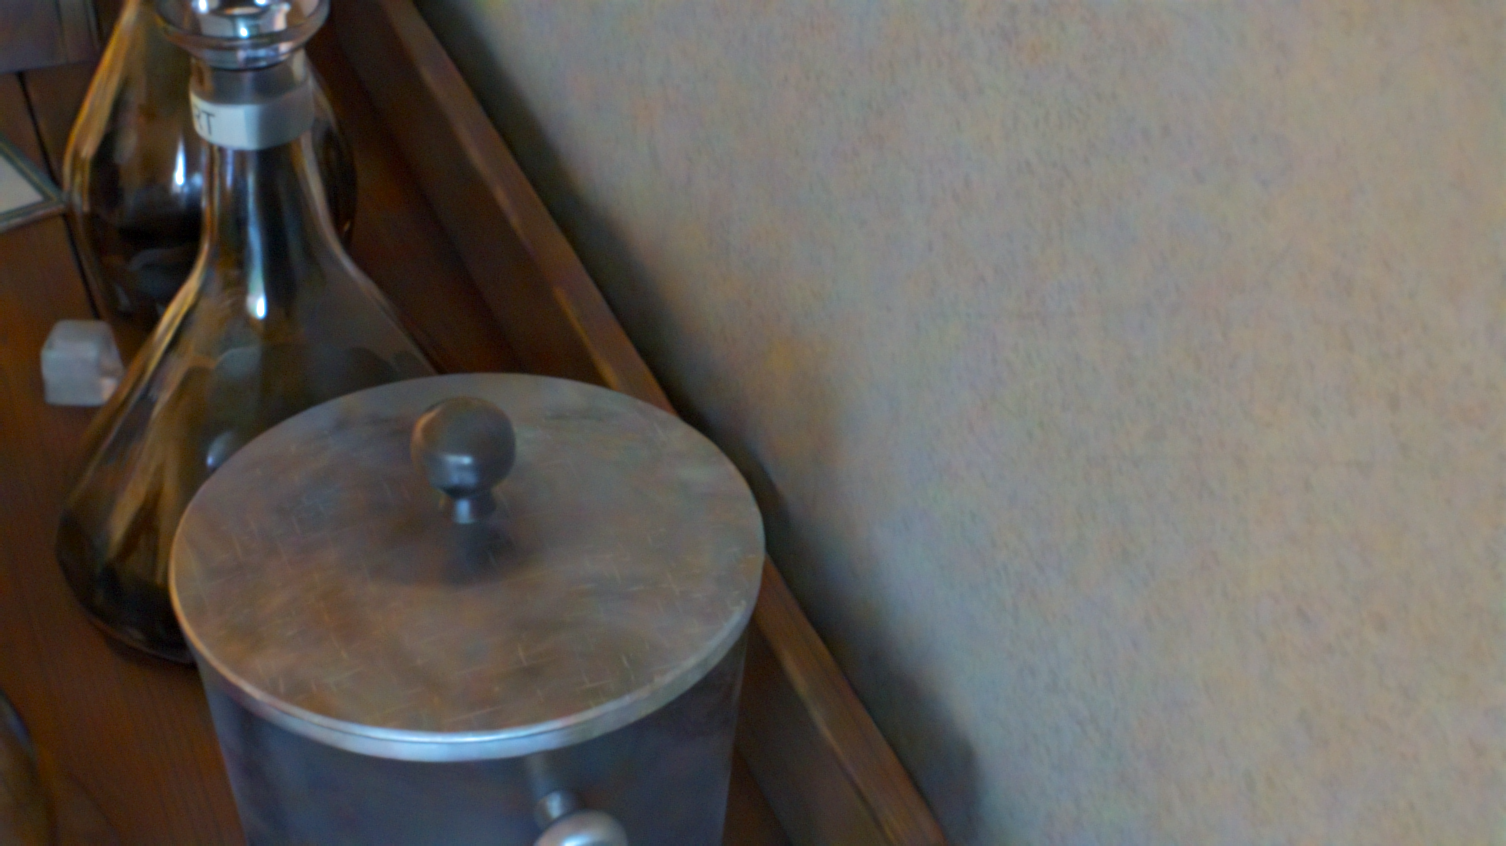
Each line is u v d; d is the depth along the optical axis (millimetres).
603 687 613
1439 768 492
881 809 700
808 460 818
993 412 666
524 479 670
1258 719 559
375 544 646
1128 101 558
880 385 741
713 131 842
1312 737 538
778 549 868
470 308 1045
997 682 702
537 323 962
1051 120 597
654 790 645
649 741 631
